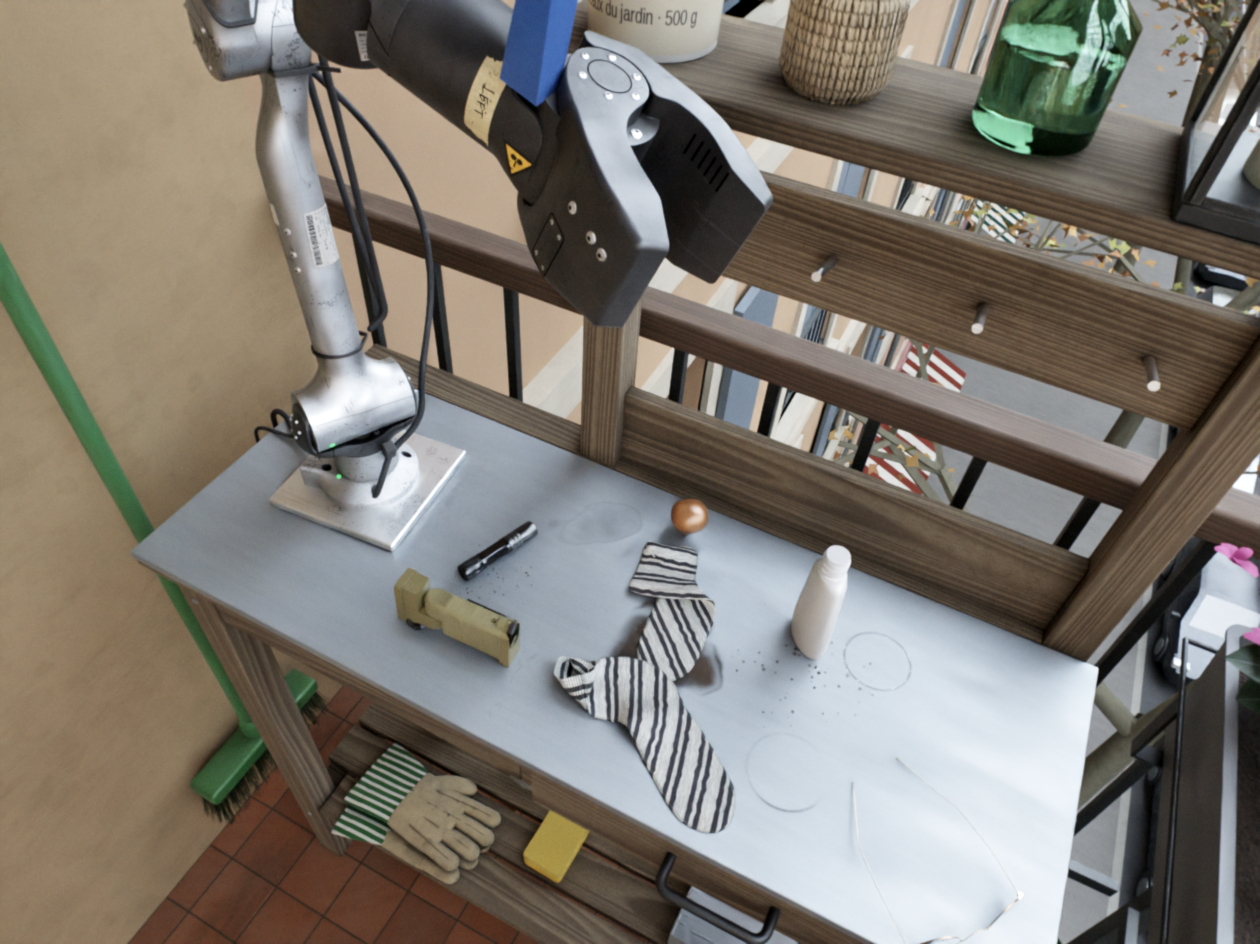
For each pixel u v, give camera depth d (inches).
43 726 42.12
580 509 37.69
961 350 28.44
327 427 33.20
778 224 28.53
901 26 20.90
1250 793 27.71
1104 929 50.85
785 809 29.15
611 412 37.15
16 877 44.09
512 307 41.03
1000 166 20.20
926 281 27.44
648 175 18.55
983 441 33.13
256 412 47.68
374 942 55.85
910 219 26.68
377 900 57.56
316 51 18.23
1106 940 50.88
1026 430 32.81
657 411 36.80
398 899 57.68
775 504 37.18
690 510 35.47
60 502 38.31
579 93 16.00
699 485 38.61
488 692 31.48
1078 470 32.04
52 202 32.94
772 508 37.42
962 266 26.58
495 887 50.83
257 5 24.22
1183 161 20.23
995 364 28.21
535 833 51.81
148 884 54.60
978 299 27.03
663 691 31.73
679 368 38.70
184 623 45.75
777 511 37.40
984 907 27.33
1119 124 22.26
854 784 29.89
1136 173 20.41
